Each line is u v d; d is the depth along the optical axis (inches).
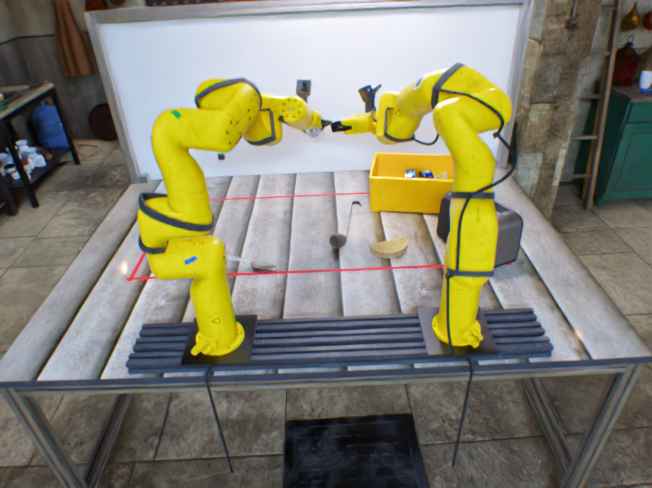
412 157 77.18
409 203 71.90
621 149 126.28
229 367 47.04
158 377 47.07
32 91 155.98
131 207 78.15
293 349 47.43
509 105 37.73
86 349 50.65
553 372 48.23
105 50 73.94
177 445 77.04
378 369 46.88
